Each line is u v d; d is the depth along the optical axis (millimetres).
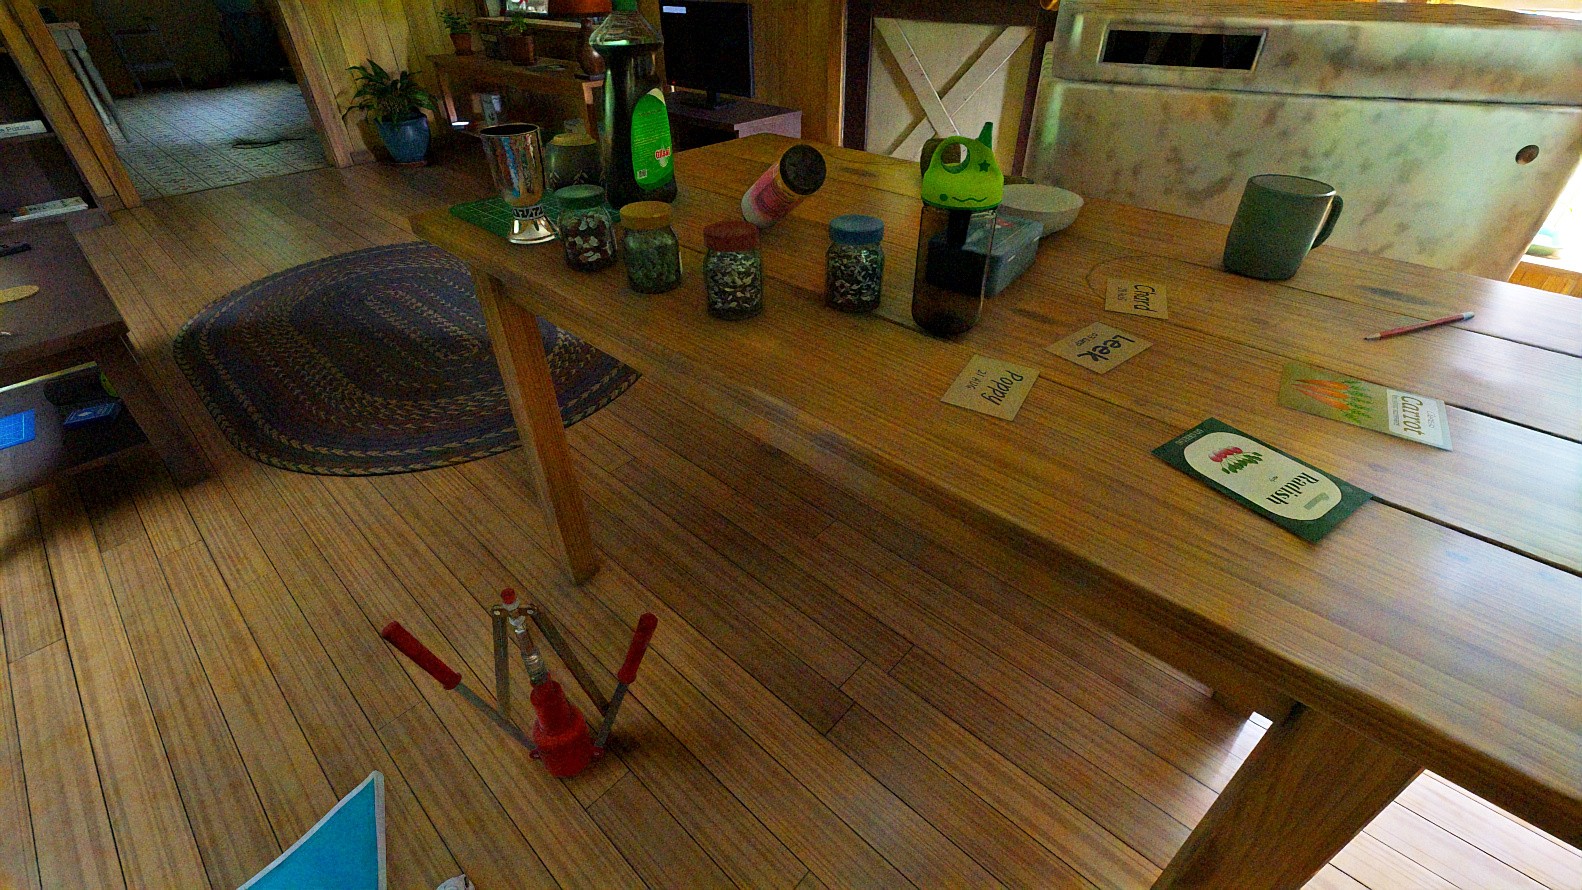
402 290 2564
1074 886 919
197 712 1137
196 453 1621
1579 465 482
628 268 737
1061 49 1051
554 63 3723
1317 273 775
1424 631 365
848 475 638
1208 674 464
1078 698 1153
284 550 1450
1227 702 1127
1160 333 653
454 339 2233
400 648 887
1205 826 539
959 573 1388
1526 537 423
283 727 1115
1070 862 944
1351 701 340
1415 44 885
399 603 1330
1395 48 893
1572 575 397
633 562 1417
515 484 1630
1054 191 901
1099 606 503
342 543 1467
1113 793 1021
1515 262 991
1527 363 603
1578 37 848
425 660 909
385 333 2271
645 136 914
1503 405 547
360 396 1947
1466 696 333
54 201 3231
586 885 924
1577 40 849
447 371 2060
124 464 1701
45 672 1200
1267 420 531
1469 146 911
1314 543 421
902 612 1307
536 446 1157
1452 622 370
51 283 1568
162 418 1534
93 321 1399
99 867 939
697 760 1069
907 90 2571
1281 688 363
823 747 1085
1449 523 434
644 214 689
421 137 4051
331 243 3015
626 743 1092
